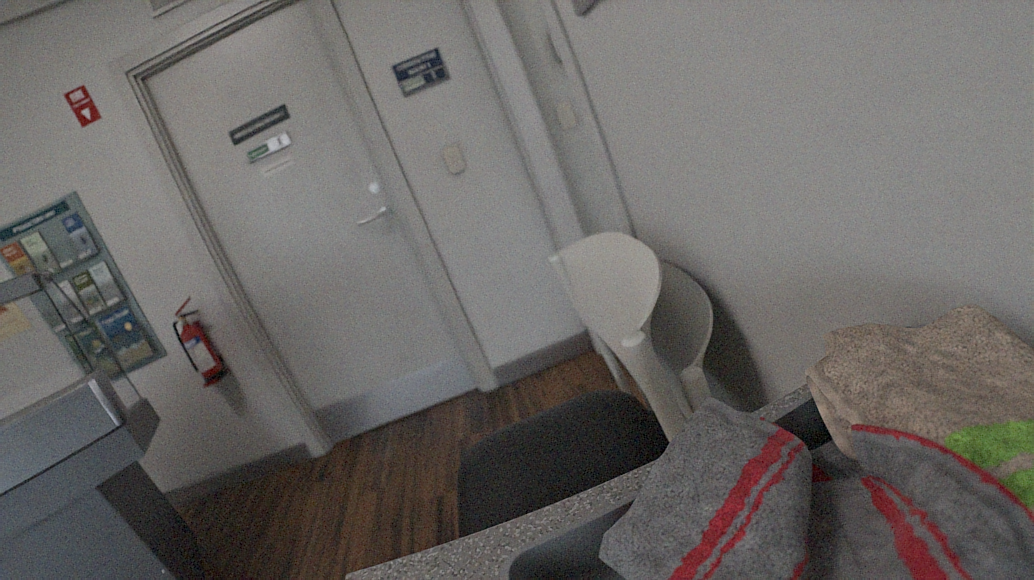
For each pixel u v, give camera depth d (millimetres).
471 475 935
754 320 615
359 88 1892
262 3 1749
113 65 1709
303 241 2102
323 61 1904
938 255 283
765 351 613
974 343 224
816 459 249
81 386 1049
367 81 1903
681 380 591
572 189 2139
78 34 1670
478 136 2026
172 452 2238
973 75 220
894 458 192
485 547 308
